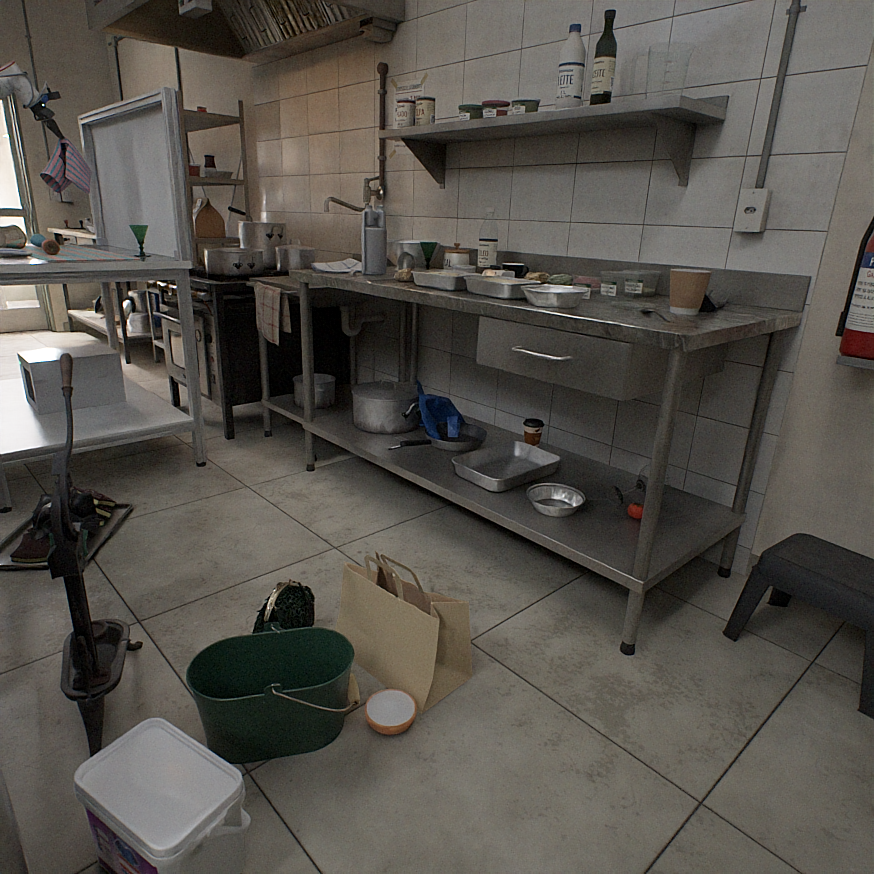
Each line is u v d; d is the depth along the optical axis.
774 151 1.758
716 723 1.457
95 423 2.610
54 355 2.743
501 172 2.482
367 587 1.553
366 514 2.413
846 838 1.192
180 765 1.075
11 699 1.454
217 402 3.125
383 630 1.531
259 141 3.787
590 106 1.840
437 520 2.385
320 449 3.059
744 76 1.775
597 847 1.158
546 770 1.317
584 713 1.473
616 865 1.127
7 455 2.277
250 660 1.431
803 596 1.595
